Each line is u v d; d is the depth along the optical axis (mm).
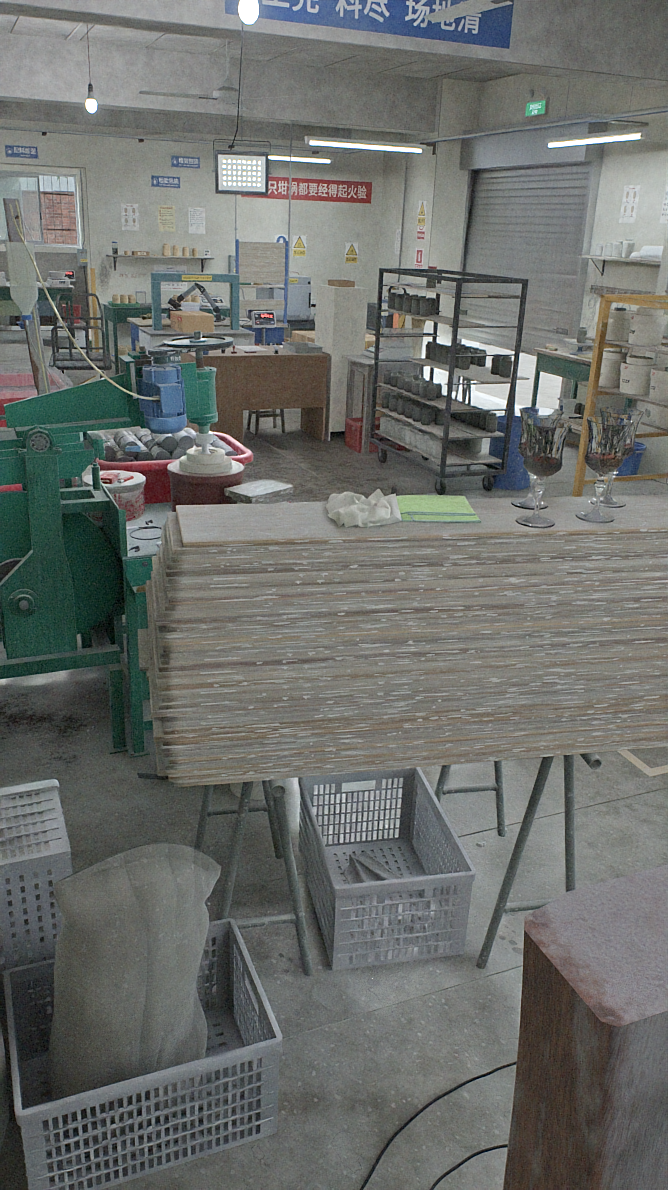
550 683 1924
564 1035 161
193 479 3127
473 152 9670
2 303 14709
